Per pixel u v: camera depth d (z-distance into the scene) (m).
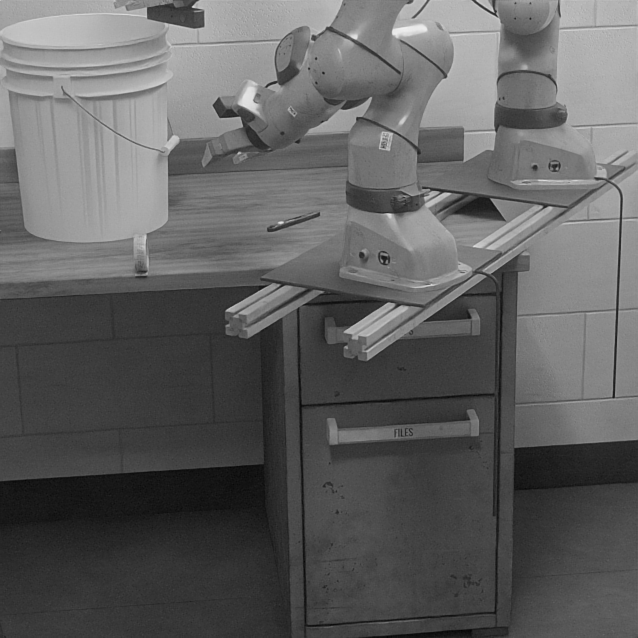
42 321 3.726
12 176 3.585
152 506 3.892
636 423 3.958
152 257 3.121
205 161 3.158
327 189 3.500
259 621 3.456
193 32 3.558
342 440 3.167
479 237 3.191
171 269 3.057
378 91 2.764
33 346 3.743
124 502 3.881
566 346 3.877
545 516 3.854
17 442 3.811
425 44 2.780
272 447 3.546
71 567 3.678
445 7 3.597
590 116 3.708
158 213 3.270
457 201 3.346
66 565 3.687
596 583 3.571
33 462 3.831
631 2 3.636
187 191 3.506
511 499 3.288
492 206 3.370
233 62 3.587
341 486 3.242
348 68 2.706
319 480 3.233
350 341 2.639
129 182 3.192
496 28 3.623
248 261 3.089
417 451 3.235
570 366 3.894
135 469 3.862
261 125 3.044
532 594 3.535
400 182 2.818
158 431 3.838
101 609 3.512
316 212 3.326
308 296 2.883
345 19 2.722
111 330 3.750
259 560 3.691
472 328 3.121
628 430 3.962
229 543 3.765
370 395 3.188
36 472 3.839
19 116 3.180
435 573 3.324
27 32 3.299
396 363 3.173
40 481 3.843
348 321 3.136
